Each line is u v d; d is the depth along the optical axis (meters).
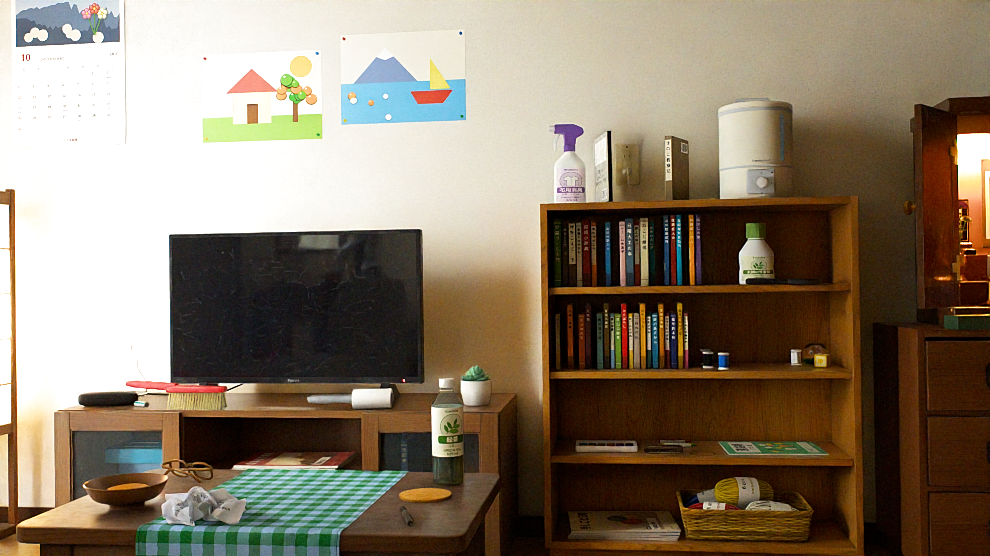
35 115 2.969
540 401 2.758
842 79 2.652
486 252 2.781
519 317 2.767
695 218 2.512
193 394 2.506
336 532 1.560
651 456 2.446
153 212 2.919
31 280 2.971
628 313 2.529
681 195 2.584
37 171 2.970
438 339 2.799
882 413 2.541
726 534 2.438
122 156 2.933
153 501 1.807
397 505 1.747
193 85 2.904
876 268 2.637
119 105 2.932
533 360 2.761
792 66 2.670
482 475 2.003
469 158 2.790
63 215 2.958
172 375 2.673
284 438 2.830
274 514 1.689
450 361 2.793
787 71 2.672
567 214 2.642
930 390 2.219
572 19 2.753
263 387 2.869
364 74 2.832
